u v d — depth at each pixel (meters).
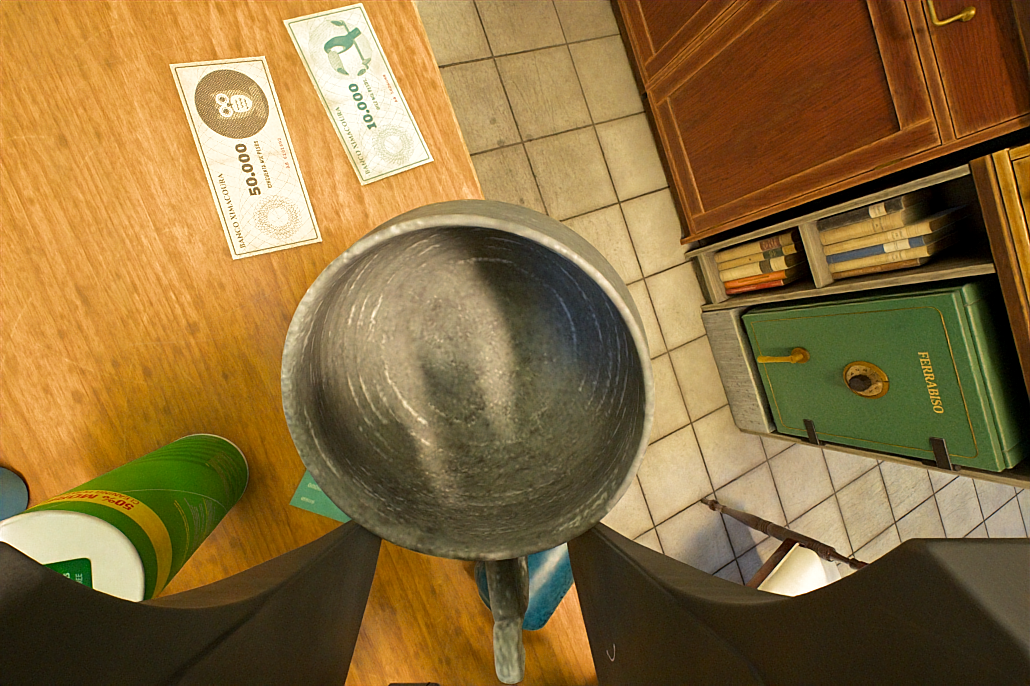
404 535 0.118
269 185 0.355
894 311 1.053
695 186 1.479
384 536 0.116
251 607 0.065
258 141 0.353
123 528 0.179
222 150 0.345
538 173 1.463
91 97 0.321
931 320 0.993
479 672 0.399
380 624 0.375
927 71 0.875
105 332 0.321
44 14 0.314
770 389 1.462
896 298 1.043
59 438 0.312
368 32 0.380
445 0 1.380
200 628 0.054
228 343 0.345
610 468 0.115
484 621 0.402
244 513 0.346
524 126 1.452
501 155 1.426
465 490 0.146
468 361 0.164
